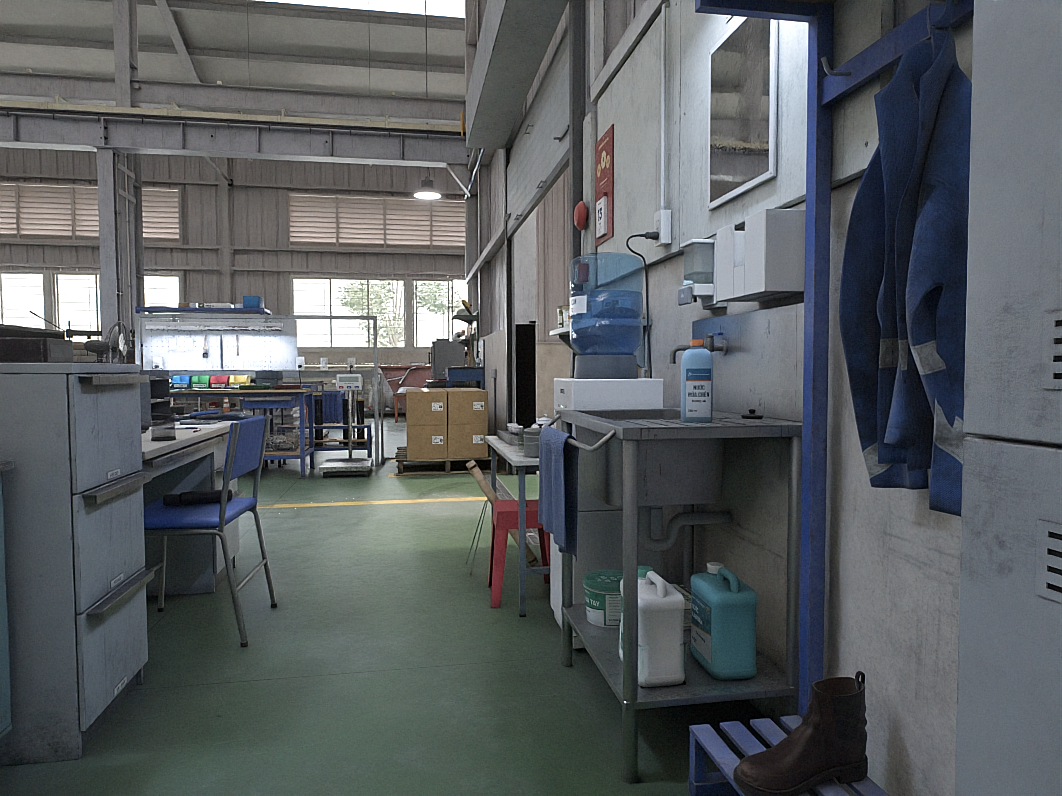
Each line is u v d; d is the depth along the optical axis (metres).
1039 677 0.566
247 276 16.106
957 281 1.120
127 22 10.079
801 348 1.712
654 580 1.735
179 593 3.047
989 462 0.613
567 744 1.819
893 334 1.216
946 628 1.291
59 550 1.727
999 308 0.600
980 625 0.624
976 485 0.627
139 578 2.064
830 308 1.632
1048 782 0.559
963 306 1.117
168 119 9.591
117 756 1.771
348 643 2.496
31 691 1.731
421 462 7.353
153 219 15.650
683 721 1.935
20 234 15.162
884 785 1.465
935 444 1.133
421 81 14.273
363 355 16.470
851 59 1.446
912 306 1.121
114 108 9.765
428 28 12.659
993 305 0.607
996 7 0.600
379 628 2.640
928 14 1.180
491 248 7.739
